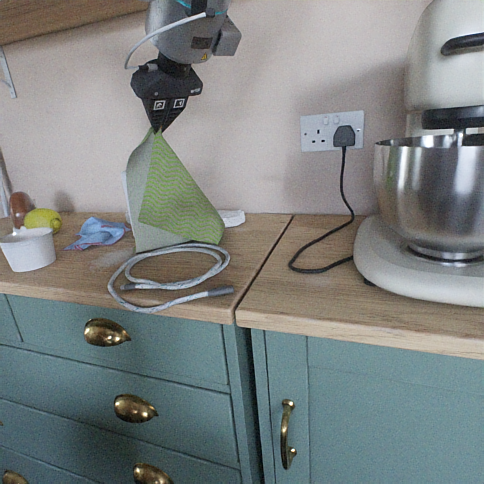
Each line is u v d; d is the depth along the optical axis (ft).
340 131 2.319
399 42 2.115
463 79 1.069
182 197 1.997
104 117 3.059
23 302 2.005
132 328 1.749
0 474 3.093
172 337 1.669
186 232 2.032
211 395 1.720
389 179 1.280
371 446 1.518
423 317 1.199
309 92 2.395
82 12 2.521
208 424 1.809
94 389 2.070
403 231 1.330
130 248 2.210
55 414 2.378
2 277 1.908
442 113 1.206
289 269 1.686
